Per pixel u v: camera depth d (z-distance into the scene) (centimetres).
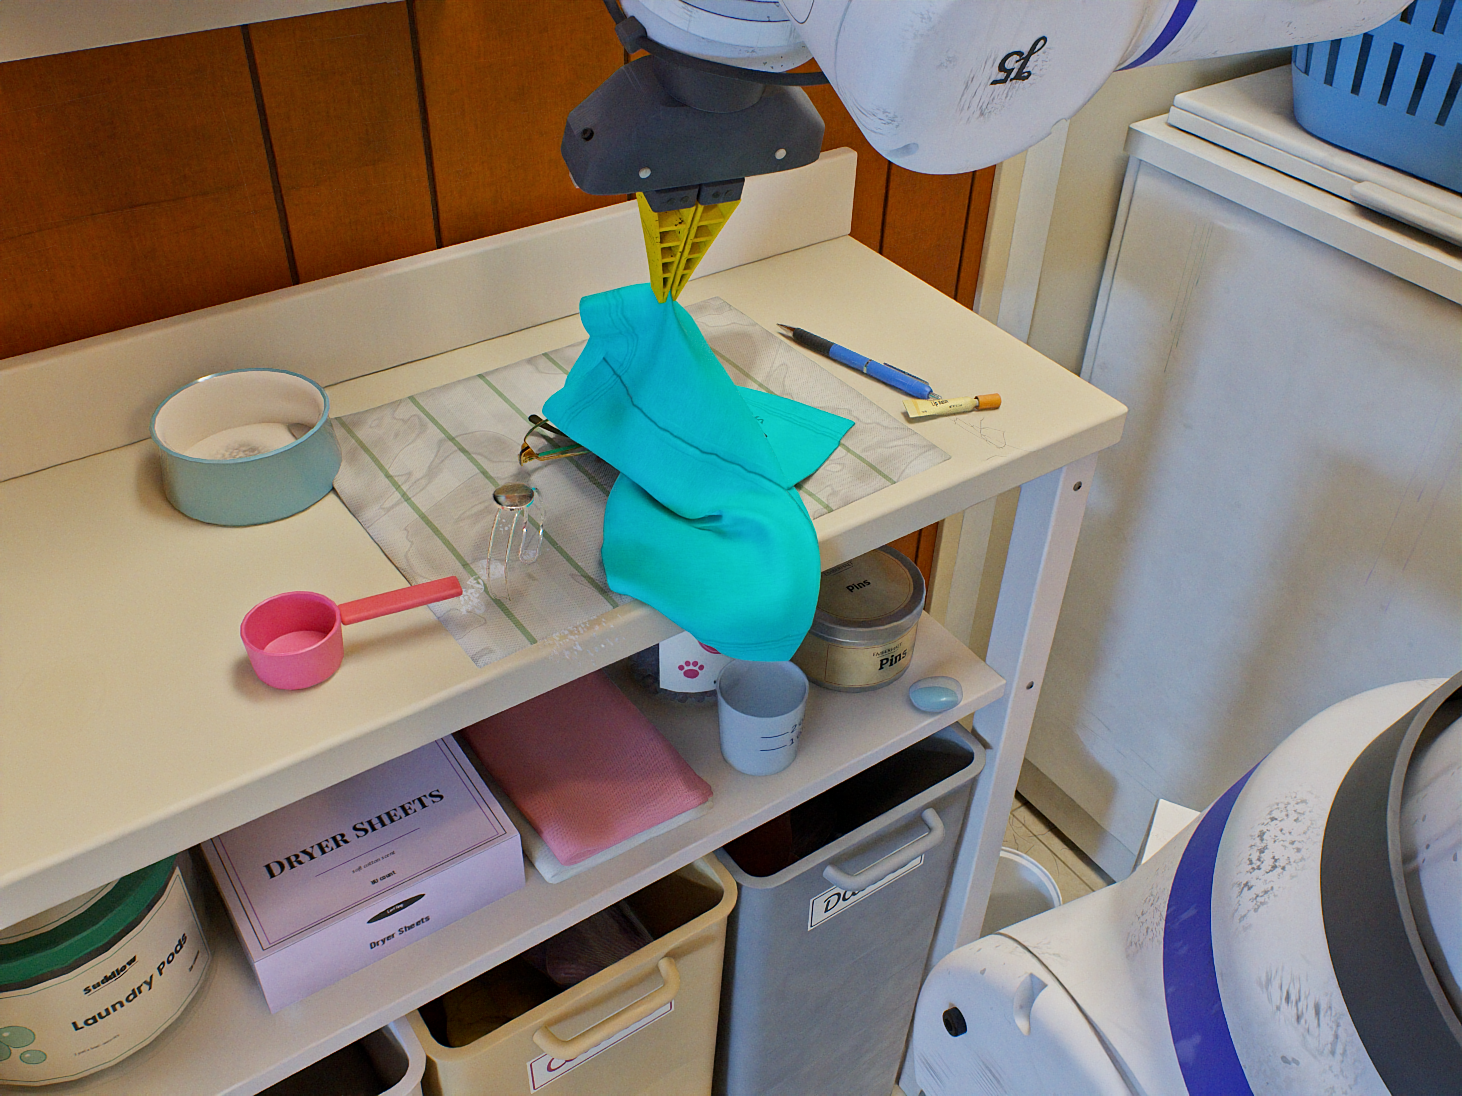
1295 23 47.1
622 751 94.0
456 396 86.1
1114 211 130.0
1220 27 45.5
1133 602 143.5
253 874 80.4
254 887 79.7
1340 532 118.3
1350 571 118.8
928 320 96.2
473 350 91.1
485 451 81.4
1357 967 26.2
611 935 107.2
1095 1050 33.0
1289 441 119.5
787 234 102.9
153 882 71.5
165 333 78.5
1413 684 32.4
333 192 83.0
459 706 66.4
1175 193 120.7
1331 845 28.1
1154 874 35.1
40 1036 71.0
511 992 106.2
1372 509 114.8
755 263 102.5
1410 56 101.0
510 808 90.0
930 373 90.5
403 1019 87.1
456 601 70.6
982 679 103.2
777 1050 114.6
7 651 66.9
